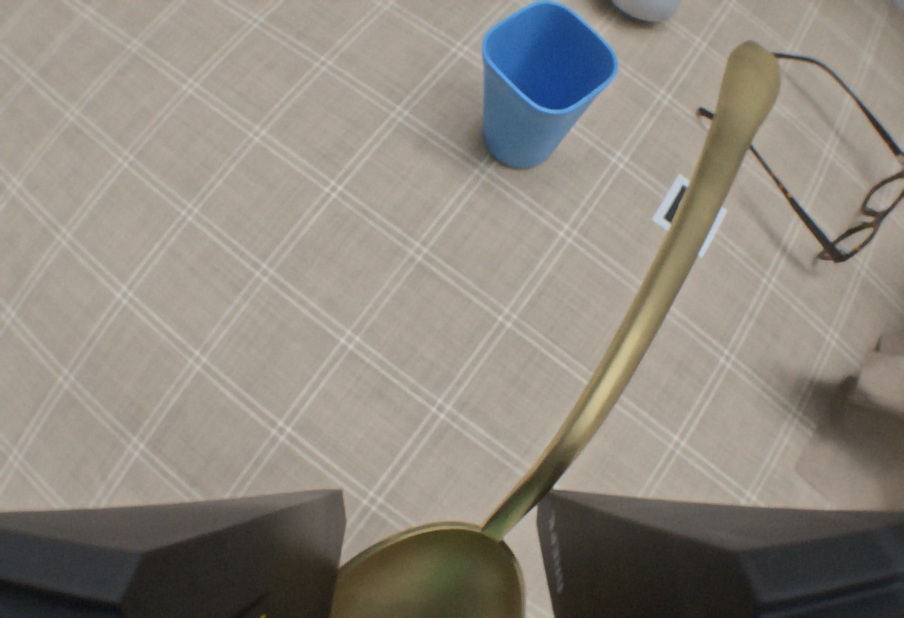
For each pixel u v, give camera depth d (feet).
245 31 1.205
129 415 1.043
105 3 1.194
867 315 1.222
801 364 1.183
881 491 1.097
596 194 1.204
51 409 1.027
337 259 1.133
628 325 0.370
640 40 1.289
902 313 1.235
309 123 1.177
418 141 1.190
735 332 1.181
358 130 1.183
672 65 1.285
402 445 1.083
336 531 0.370
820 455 1.148
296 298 1.113
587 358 1.142
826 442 1.154
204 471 1.040
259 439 1.061
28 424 1.015
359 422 1.084
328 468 1.064
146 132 1.144
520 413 1.112
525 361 1.131
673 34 1.303
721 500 1.116
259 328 1.097
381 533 1.051
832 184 1.275
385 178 1.170
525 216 1.181
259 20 1.213
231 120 1.165
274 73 1.192
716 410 1.147
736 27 1.331
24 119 1.125
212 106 1.167
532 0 1.282
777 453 1.143
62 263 1.080
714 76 1.292
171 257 1.104
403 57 1.223
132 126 1.144
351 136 1.180
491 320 1.139
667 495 1.108
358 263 1.135
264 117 1.172
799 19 1.366
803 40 1.352
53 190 1.104
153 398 1.054
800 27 1.361
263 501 0.275
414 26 1.240
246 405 1.069
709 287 1.192
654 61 1.282
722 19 1.331
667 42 1.297
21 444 1.006
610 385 0.360
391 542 0.375
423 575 0.418
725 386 1.158
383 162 1.176
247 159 1.153
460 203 1.174
